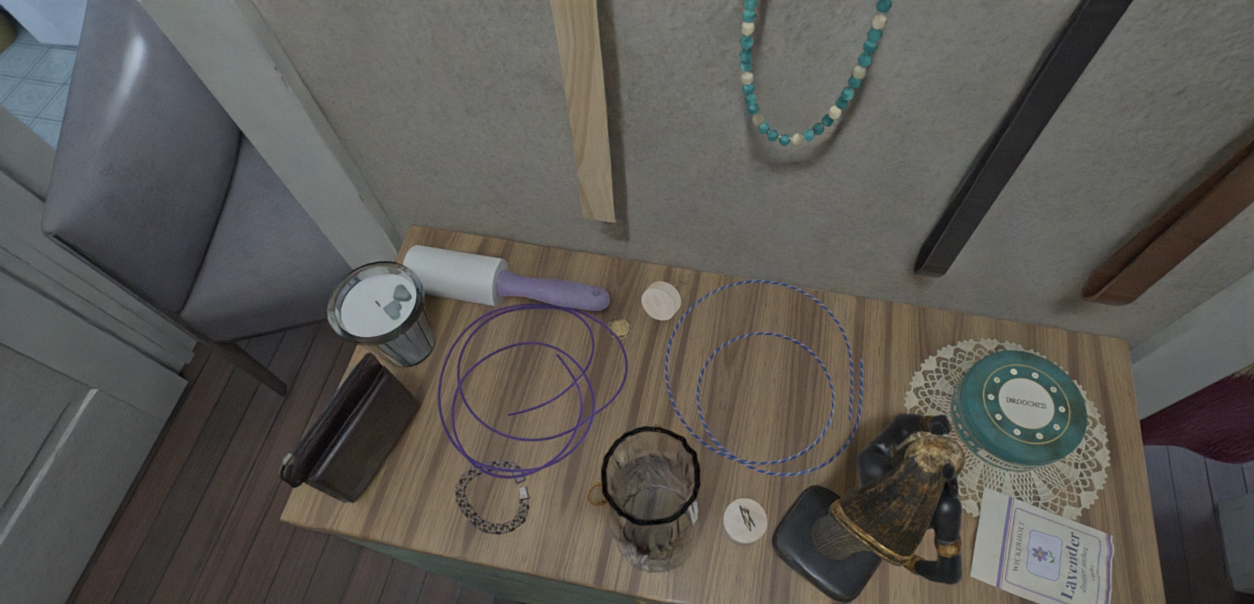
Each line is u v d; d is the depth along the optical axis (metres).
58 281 1.335
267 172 1.357
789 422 0.667
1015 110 0.428
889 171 0.559
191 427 1.626
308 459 0.545
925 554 0.609
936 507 0.393
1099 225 0.569
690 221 0.676
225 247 1.311
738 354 0.702
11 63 2.212
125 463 1.528
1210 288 0.614
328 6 0.516
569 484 0.639
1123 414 0.670
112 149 1.131
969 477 0.641
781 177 0.592
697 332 0.714
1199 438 1.301
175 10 0.523
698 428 0.665
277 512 1.532
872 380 0.688
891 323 0.718
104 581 1.464
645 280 0.744
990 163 0.456
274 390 1.622
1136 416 0.669
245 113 0.625
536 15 0.486
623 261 0.756
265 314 1.341
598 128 0.506
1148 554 0.609
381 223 0.769
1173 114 0.459
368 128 0.641
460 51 0.531
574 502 0.631
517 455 0.653
